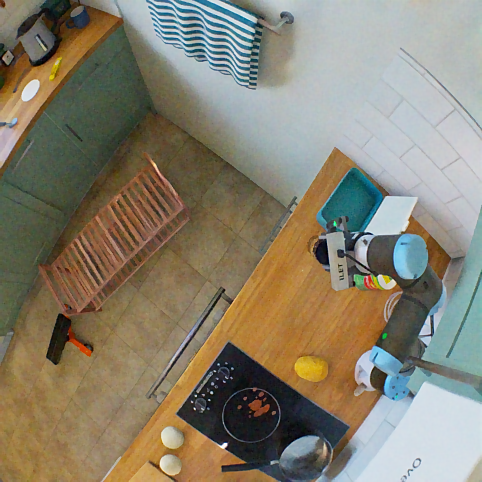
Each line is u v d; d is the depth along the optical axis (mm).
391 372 411
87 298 1456
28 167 1170
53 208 1532
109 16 1065
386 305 911
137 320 1787
